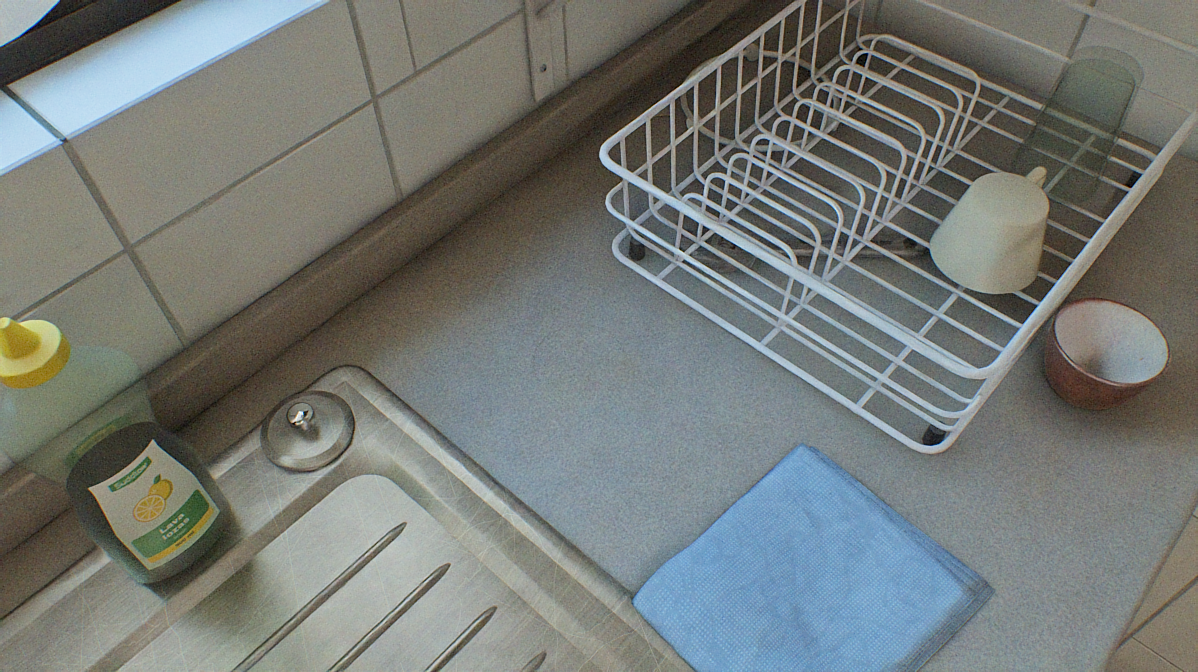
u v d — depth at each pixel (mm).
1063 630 581
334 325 747
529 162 842
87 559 620
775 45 972
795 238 783
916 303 720
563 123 850
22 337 451
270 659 583
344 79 656
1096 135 843
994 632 581
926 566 602
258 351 706
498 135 820
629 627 585
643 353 723
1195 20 796
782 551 607
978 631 582
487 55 755
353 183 717
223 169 619
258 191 651
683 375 709
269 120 626
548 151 855
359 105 679
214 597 610
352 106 675
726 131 887
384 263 763
